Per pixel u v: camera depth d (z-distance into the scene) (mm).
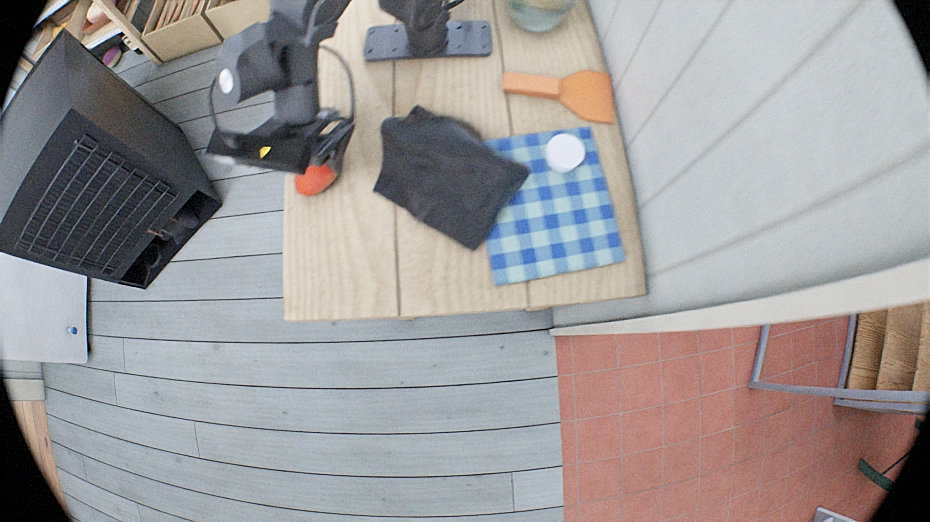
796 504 1160
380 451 1270
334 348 1339
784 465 1207
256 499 1223
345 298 573
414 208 583
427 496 1237
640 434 1268
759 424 1252
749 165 314
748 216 325
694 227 431
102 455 1224
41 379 1276
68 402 1267
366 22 666
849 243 198
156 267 1385
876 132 160
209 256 1405
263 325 1355
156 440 1256
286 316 569
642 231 586
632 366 1316
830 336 1306
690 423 1268
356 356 1334
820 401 1252
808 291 229
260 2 1412
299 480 1244
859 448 1185
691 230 438
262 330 1351
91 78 805
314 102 467
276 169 415
